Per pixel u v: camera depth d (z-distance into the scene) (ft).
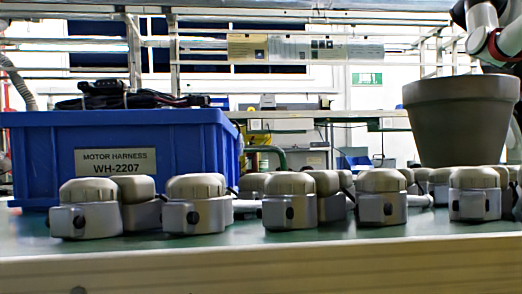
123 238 0.993
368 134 23.888
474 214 1.090
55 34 22.219
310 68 24.205
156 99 2.091
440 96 3.512
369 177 1.091
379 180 1.081
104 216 0.991
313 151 24.239
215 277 0.808
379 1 22.882
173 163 1.926
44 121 1.857
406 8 23.601
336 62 13.889
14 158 1.904
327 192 1.118
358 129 23.794
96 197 0.982
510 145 5.860
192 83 23.292
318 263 0.834
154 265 0.791
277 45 13.637
